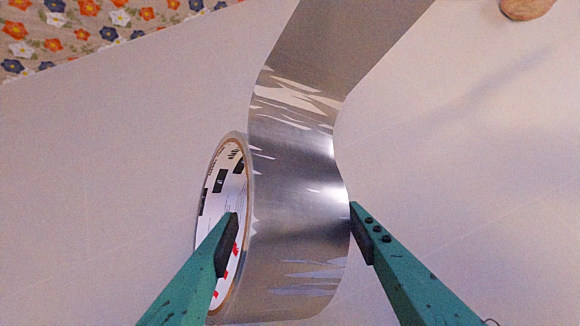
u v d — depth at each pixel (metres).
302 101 0.116
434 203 0.350
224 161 0.142
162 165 0.427
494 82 0.441
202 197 0.148
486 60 0.467
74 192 0.418
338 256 0.103
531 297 0.289
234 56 0.545
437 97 0.438
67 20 0.544
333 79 0.112
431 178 0.368
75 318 0.326
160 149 0.443
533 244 0.314
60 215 0.400
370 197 0.364
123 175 0.425
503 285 0.297
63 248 0.373
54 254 0.370
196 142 0.443
